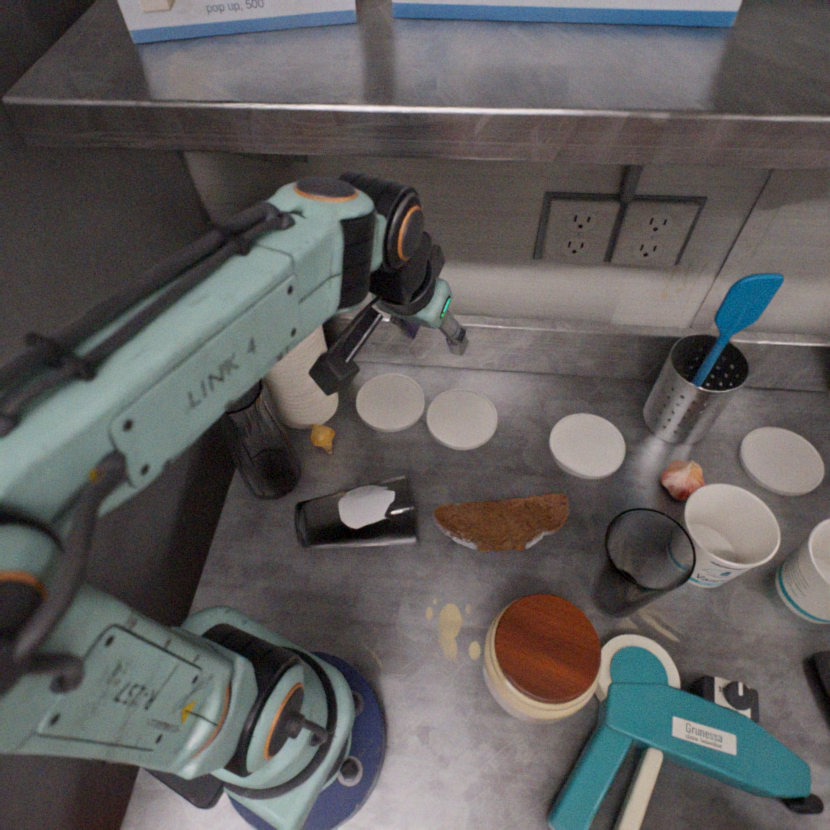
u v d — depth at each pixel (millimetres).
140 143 400
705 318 825
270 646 402
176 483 750
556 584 727
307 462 842
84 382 180
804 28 394
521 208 719
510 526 759
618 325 836
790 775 569
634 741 603
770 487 783
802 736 623
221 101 372
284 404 826
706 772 592
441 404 882
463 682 667
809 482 784
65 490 170
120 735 237
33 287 481
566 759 620
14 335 464
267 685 368
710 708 605
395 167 694
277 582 742
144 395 187
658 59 379
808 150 351
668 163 368
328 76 384
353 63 393
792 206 675
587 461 816
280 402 827
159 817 604
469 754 626
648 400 845
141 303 211
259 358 241
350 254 279
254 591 737
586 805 566
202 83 386
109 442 180
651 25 406
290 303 248
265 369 251
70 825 581
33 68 408
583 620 582
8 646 137
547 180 684
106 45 424
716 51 381
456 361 917
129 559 654
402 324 518
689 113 343
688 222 693
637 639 652
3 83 436
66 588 148
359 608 719
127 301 204
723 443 832
